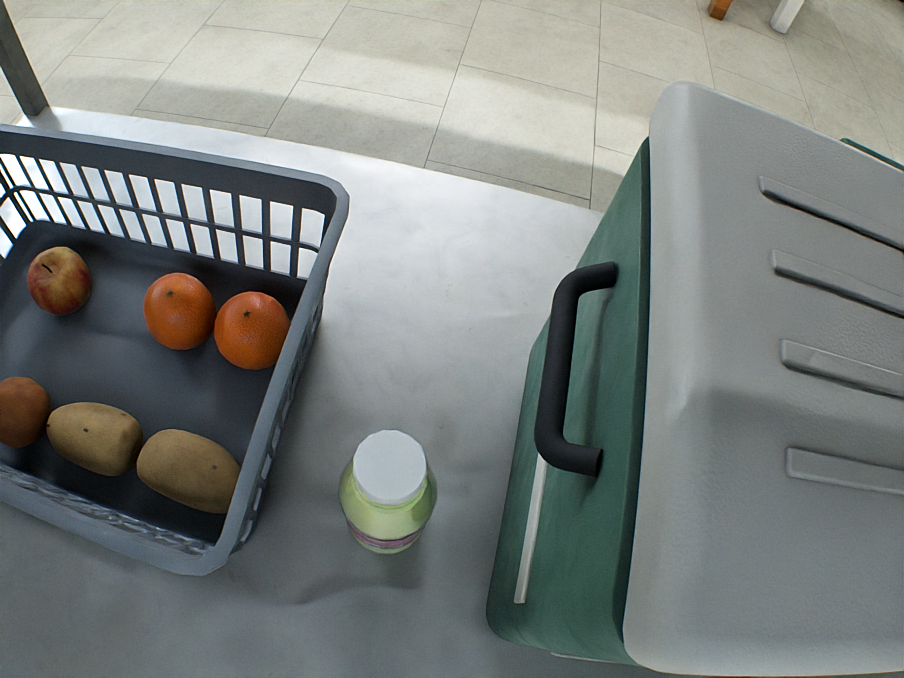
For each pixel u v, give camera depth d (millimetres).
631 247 324
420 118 1069
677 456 208
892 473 206
